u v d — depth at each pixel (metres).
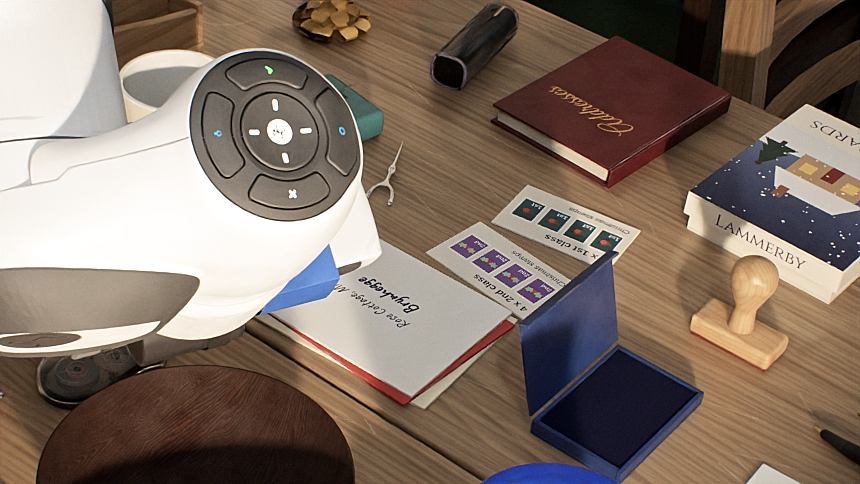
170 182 0.586
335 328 1.078
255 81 0.598
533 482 0.854
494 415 1.035
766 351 1.081
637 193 1.239
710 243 1.197
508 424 1.030
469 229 1.183
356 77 1.334
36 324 0.600
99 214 0.589
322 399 1.033
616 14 1.989
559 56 1.387
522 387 1.058
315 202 0.599
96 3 0.641
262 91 0.599
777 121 1.335
